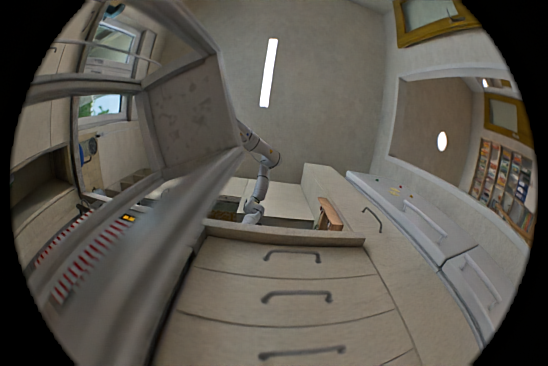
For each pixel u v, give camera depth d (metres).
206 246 0.475
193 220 0.154
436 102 1.591
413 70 1.008
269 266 0.443
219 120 0.392
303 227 1.211
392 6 0.803
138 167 1.638
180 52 1.428
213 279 0.369
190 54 0.314
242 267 0.425
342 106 1.759
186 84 0.379
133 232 0.096
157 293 0.078
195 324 0.243
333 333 0.256
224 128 0.400
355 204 0.913
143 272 0.080
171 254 0.108
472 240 0.432
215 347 0.206
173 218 0.123
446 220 0.659
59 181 0.404
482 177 1.328
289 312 0.311
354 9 1.152
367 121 1.816
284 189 1.664
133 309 0.054
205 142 0.449
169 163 0.468
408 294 0.325
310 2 1.170
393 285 0.370
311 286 0.387
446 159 1.959
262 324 0.276
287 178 2.102
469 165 1.825
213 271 0.393
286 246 0.533
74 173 0.423
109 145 1.074
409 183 1.288
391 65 1.360
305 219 1.187
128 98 1.241
